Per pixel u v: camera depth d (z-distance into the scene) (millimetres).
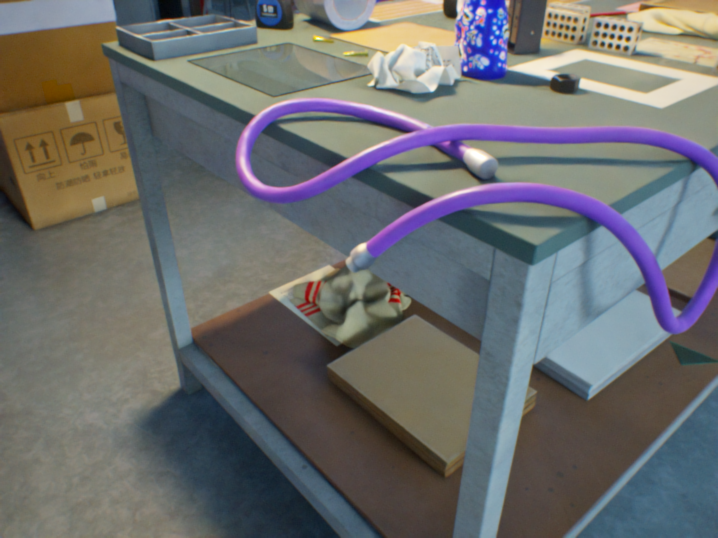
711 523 1235
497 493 699
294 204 856
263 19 1188
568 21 1087
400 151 617
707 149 634
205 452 1384
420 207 547
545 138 633
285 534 1211
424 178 600
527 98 821
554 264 541
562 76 856
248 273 2014
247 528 1222
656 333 1414
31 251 2129
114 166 2351
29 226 2282
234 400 1306
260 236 2223
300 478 1136
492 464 653
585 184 589
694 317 654
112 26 2146
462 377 1291
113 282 1967
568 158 644
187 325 1438
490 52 876
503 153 655
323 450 1177
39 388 1557
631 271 694
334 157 662
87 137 2236
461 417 1195
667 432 1240
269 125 743
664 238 722
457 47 871
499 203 554
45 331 1753
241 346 1439
